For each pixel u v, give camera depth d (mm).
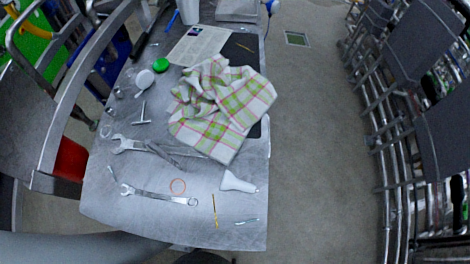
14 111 155
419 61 693
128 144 357
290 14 2176
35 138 218
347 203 1117
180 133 369
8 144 138
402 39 814
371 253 904
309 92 1552
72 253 198
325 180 1203
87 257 232
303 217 1087
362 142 1342
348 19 2313
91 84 698
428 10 486
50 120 267
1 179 619
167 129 384
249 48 504
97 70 572
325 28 2078
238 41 518
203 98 399
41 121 237
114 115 395
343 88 1598
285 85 1575
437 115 580
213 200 320
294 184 1194
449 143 476
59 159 407
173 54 491
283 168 1246
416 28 648
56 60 1183
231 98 382
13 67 135
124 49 720
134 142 360
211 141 369
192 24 560
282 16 2131
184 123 366
